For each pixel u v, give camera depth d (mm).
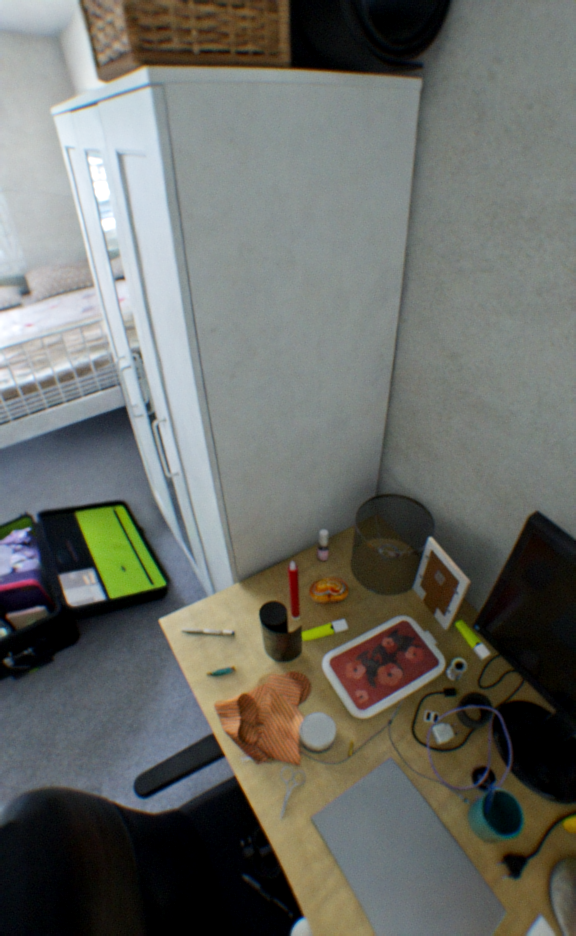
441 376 1017
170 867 697
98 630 1907
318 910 695
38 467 2774
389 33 666
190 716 1626
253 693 1013
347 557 1330
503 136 663
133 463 2798
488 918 675
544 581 723
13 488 2621
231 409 939
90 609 1780
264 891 893
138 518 2439
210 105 590
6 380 2466
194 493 1332
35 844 495
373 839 761
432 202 844
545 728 906
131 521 2331
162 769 948
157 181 646
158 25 521
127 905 547
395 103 732
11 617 1714
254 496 1128
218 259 740
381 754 900
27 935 436
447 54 684
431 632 1131
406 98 736
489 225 757
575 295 671
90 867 522
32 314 3265
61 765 1461
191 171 632
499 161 688
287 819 804
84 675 1738
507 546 1016
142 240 867
